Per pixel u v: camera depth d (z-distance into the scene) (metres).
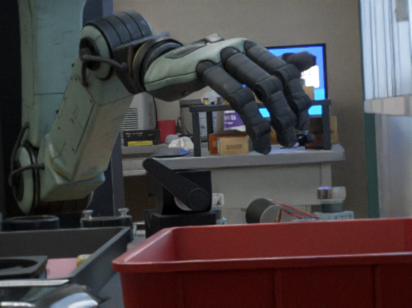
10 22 1.709
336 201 1.202
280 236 0.725
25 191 1.626
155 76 1.269
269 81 1.177
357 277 0.554
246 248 0.727
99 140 1.490
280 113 1.176
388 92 2.693
